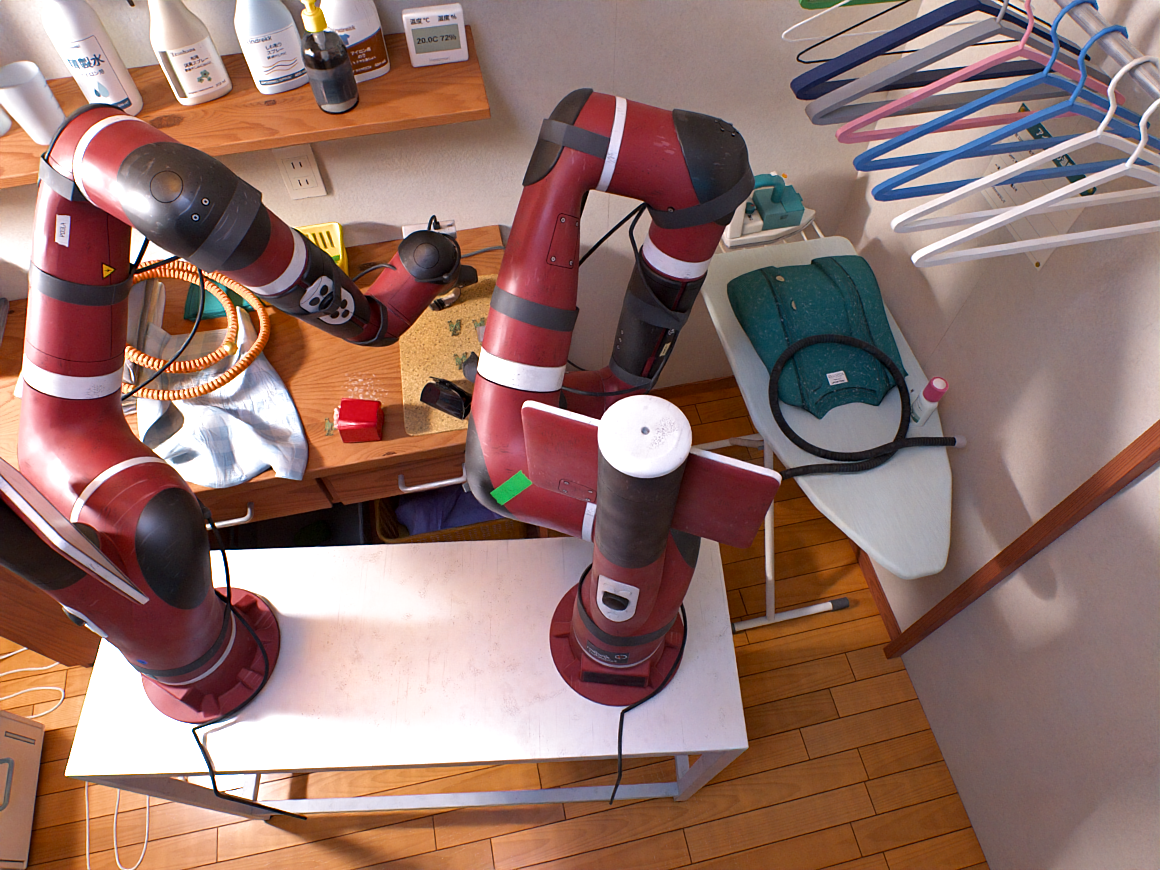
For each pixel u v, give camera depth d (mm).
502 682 1125
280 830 1692
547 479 820
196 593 908
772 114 1514
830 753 1792
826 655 1917
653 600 911
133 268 897
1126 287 1048
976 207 1331
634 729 1091
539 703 1109
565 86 1362
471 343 1423
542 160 813
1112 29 718
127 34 1119
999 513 1423
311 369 1393
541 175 813
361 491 1406
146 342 1361
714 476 700
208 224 727
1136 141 987
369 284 1506
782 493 2163
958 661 1653
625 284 1854
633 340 1026
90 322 850
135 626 897
